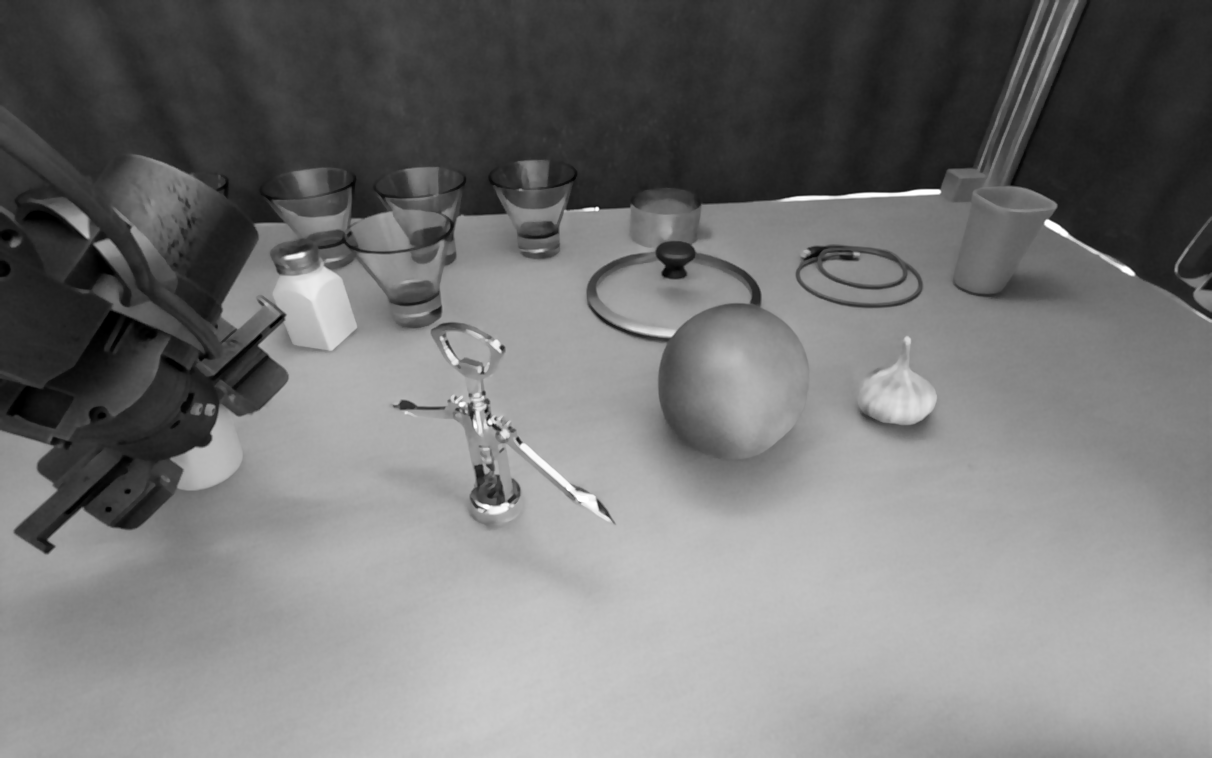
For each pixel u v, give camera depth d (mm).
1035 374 535
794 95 781
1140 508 413
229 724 308
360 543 397
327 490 434
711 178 847
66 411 235
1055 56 744
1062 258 714
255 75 707
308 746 299
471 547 393
